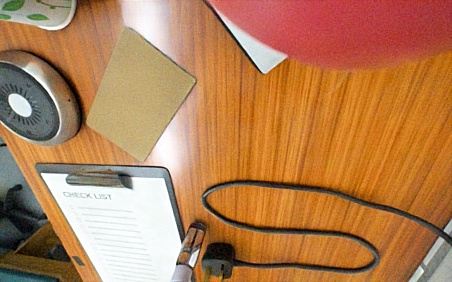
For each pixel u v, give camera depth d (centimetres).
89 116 25.2
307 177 24.6
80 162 29.6
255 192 26.8
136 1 19.0
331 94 19.9
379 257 27.6
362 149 21.9
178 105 22.6
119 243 36.5
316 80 19.6
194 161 26.2
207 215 30.2
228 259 29.8
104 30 20.7
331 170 23.6
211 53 20.0
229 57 19.9
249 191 26.9
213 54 20.0
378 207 23.0
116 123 25.0
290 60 19.1
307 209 26.7
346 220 26.5
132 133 25.3
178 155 26.2
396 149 21.3
